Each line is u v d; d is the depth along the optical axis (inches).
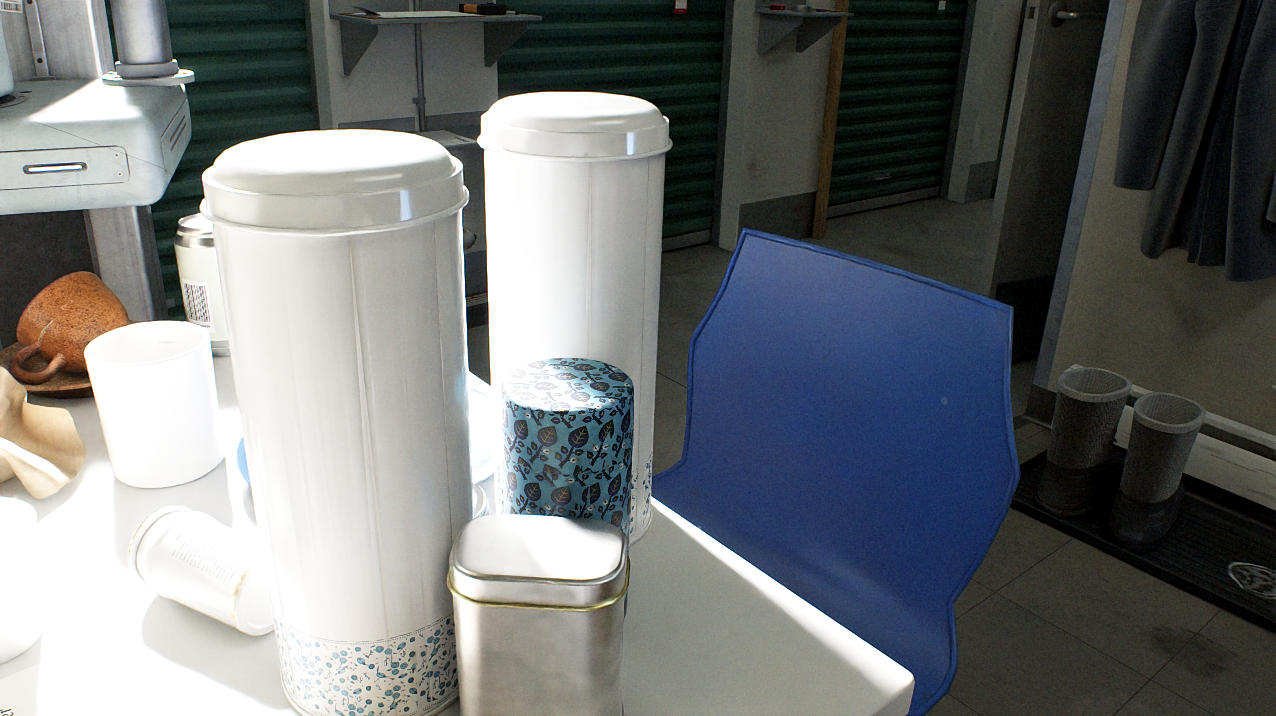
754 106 139.17
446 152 15.42
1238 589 69.55
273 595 17.01
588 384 18.64
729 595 21.61
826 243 154.08
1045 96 96.41
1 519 19.42
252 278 14.05
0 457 23.40
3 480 24.39
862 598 38.52
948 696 58.99
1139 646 63.68
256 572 18.95
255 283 14.06
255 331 14.43
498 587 15.41
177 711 17.61
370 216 13.71
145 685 18.19
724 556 23.03
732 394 43.86
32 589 18.71
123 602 20.50
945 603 35.81
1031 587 69.77
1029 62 93.86
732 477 44.09
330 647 16.63
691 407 45.17
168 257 100.27
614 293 20.28
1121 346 86.69
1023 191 100.13
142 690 18.06
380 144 15.26
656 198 20.38
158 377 23.63
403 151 14.77
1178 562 72.75
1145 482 70.97
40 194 29.53
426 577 16.65
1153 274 82.83
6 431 25.47
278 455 15.24
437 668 17.55
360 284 14.07
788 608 21.23
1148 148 74.48
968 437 35.29
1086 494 77.54
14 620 18.32
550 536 16.49
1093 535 74.51
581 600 15.45
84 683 18.14
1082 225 87.09
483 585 15.41
